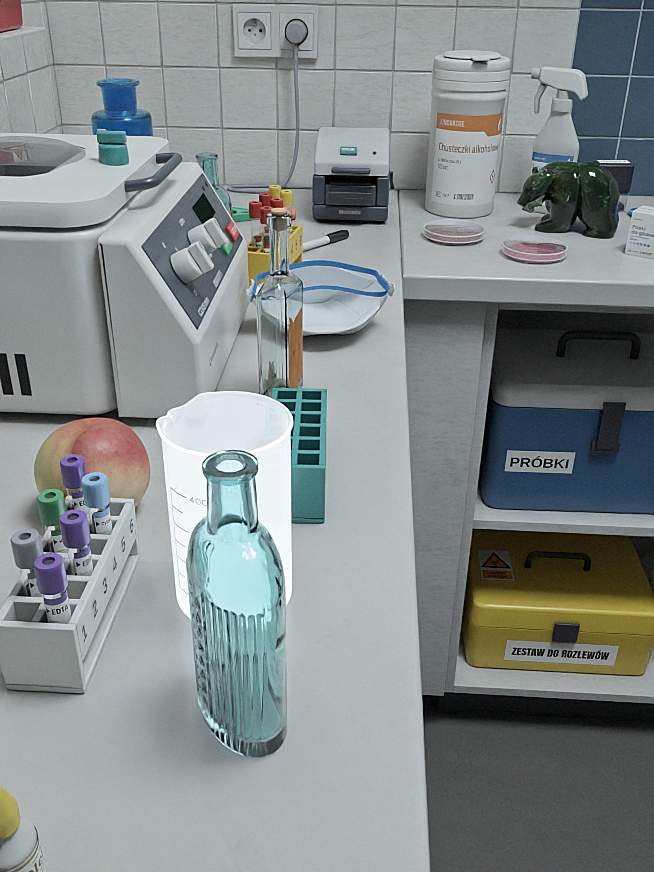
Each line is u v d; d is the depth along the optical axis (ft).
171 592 1.895
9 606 1.606
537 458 4.503
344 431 2.540
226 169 5.130
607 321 5.413
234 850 1.354
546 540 5.558
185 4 4.705
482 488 4.756
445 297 3.820
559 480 4.568
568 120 4.471
